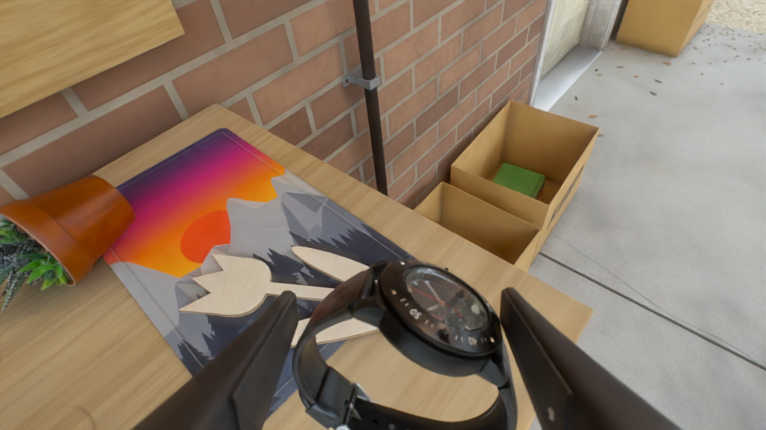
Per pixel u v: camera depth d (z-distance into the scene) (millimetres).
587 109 1930
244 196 464
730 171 1605
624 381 1123
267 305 369
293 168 492
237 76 634
